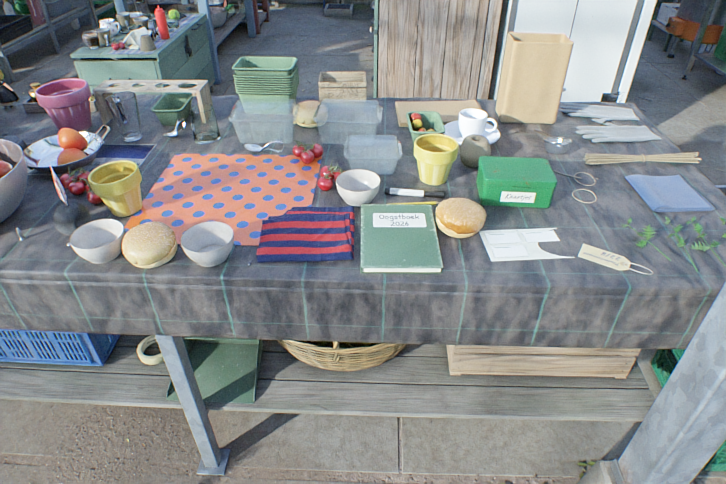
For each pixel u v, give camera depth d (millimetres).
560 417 1298
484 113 1363
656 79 4088
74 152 1256
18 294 982
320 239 1016
